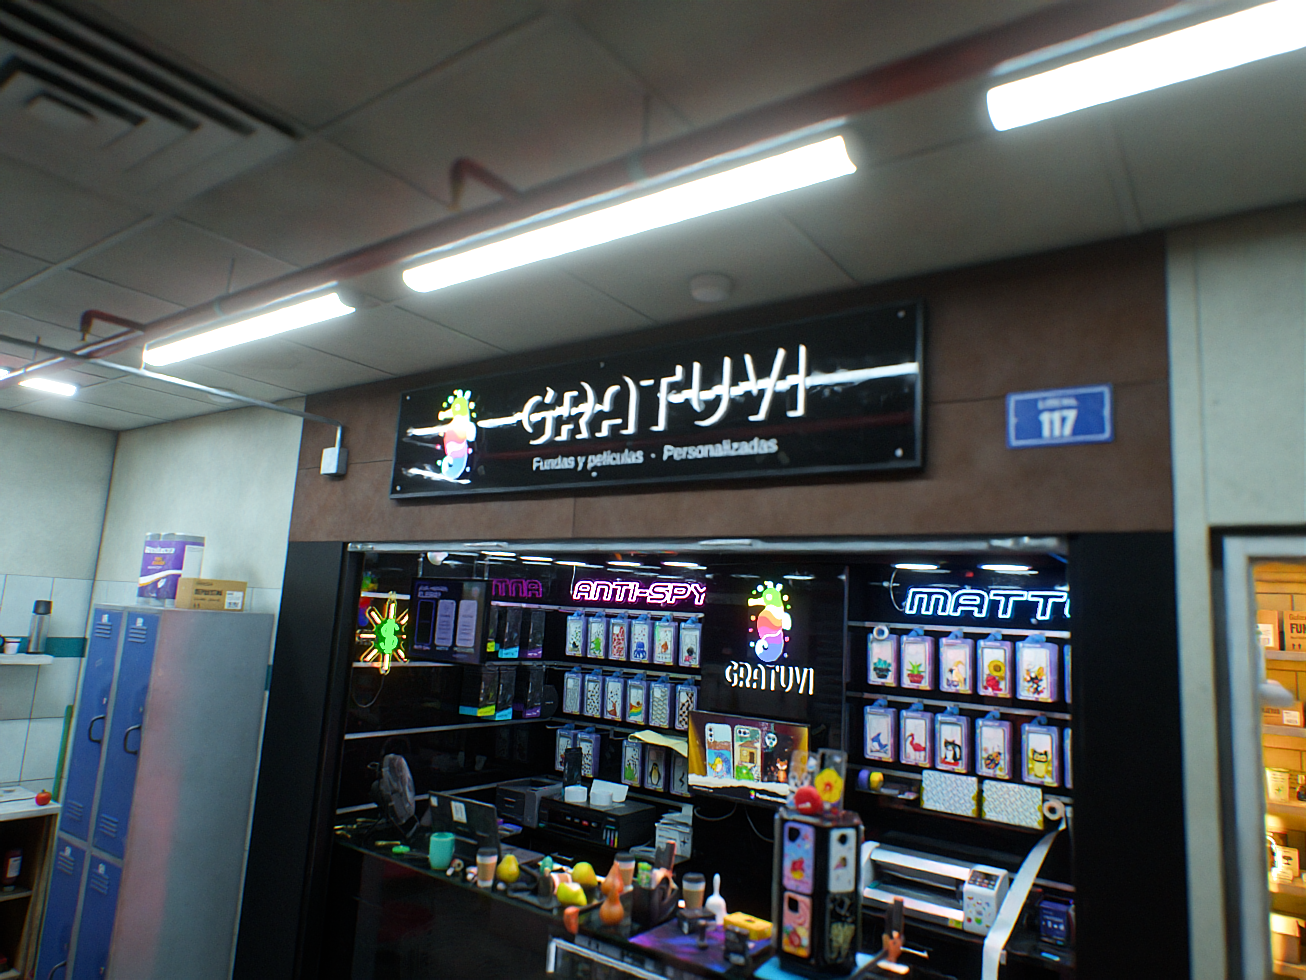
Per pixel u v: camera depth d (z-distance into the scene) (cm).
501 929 252.9
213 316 208.2
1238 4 108.3
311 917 295.3
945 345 188.6
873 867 309.8
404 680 358.9
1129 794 154.8
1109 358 168.3
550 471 249.9
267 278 220.7
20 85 137.2
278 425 353.1
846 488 197.0
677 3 113.9
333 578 311.8
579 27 119.3
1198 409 158.2
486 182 137.4
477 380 276.1
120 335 236.9
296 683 314.8
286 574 330.7
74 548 428.8
